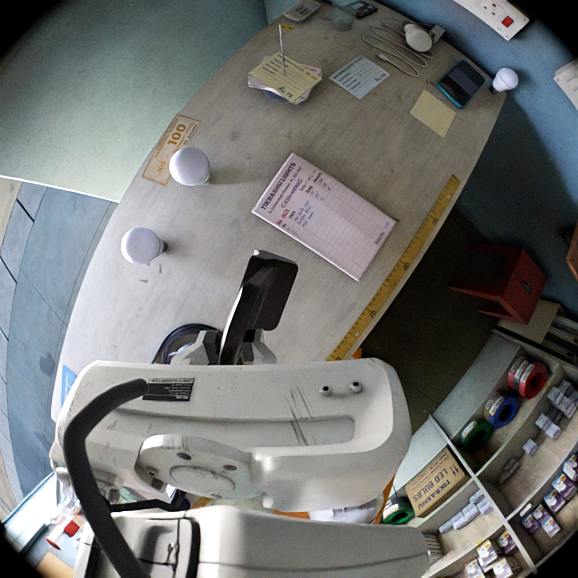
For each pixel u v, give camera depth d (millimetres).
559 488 421
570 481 392
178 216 440
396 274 438
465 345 1362
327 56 383
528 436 784
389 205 424
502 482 777
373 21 358
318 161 418
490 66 338
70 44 212
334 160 417
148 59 425
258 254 267
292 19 361
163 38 400
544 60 192
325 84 394
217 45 572
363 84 390
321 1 352
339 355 461
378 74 384
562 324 888
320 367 144
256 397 128
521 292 875
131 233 343
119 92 439
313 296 450
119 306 468
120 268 457
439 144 401
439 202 416
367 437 102
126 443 100
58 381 507
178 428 114
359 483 88
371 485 90
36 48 150
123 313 469
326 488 89
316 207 422
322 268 443
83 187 557
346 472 83
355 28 365
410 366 1390
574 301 784
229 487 102
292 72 360
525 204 687
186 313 463
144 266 454
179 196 435
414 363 1387
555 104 268
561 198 494
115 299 466
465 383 1329
